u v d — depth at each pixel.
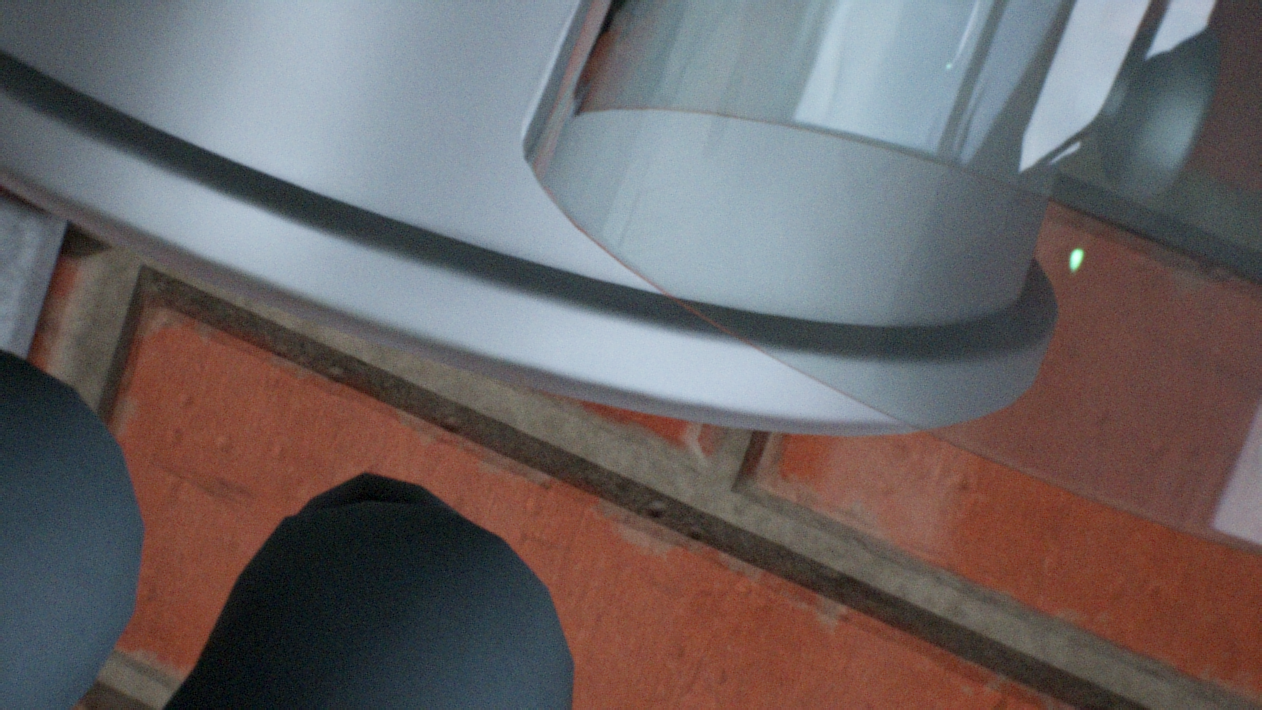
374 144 0.327
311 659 0.142
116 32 0.332
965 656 0.518
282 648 0.143
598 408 0.531
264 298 0.329
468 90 0.325
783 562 0.526
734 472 0.528
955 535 0.514
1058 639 0.515
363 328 0.327
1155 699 0.512
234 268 0.326
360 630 0.142
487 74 0.325
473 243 0.329
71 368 0.562
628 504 0.532
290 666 0.142
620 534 0.532
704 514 0.530
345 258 0.324
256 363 0.548
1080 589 0.509
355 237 0.324
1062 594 0.510
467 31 0.324
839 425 0.347
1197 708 0.510
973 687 0.518
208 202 0.325
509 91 0.326
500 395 0.539
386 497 0.153
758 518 0.528
